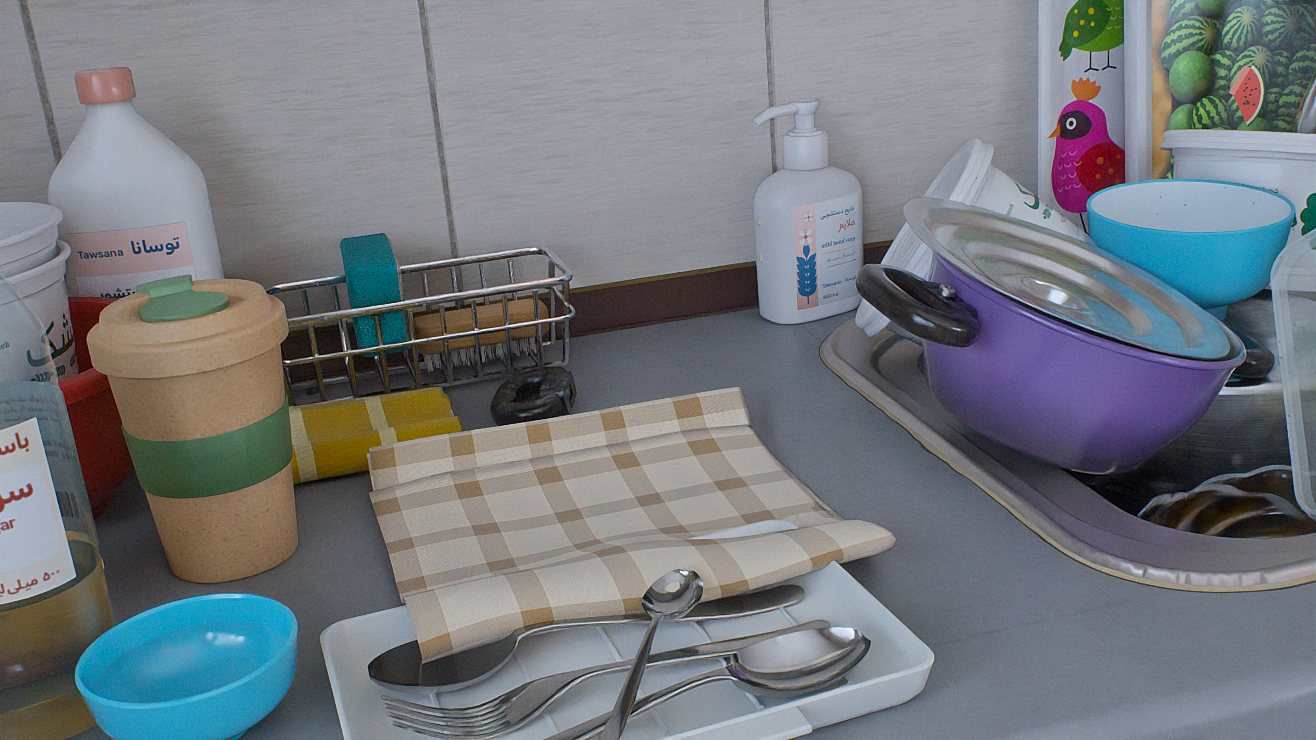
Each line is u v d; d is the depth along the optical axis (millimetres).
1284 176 918
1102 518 693
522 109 989
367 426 854
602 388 920
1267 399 807
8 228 797
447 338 903
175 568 700
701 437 787
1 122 898
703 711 549
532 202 1013
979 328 705
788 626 606
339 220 978
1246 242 838
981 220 840
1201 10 1080
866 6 1036
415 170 981
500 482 751
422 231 997
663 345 995
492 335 939
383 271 876
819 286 1012
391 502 736
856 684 531
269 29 925
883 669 568
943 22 1058
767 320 1031
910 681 539
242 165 948
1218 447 821
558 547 683
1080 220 1126
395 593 671
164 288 695
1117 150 1125
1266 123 1121
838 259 1014
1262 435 815
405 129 970
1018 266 818
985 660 576
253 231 964
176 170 845
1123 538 661
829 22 1032
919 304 699
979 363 728
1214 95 1101
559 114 998
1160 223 956
